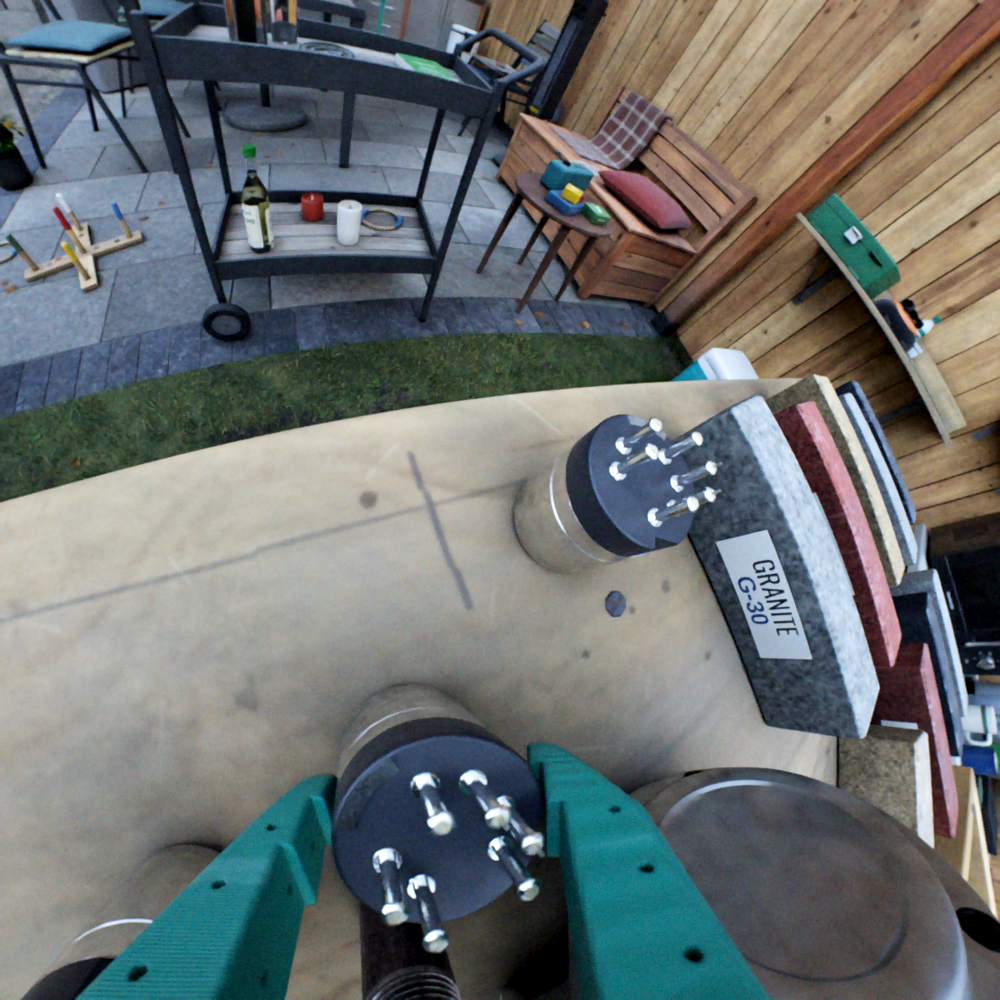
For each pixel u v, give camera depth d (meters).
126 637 0.053
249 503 0.073
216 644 0.061
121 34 0.597
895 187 0.673
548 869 0.066
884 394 0.945
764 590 0.096
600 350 1.485
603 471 0.065
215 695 0.057
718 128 1.098
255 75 0.351
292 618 0.069
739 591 0.104
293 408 0.916
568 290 1.580
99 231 0.810
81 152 0.856
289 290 1.035
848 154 0.699
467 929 0.054
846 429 0.143
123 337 0.768
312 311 1.042
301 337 0.998
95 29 0.532
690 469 0.109
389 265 0.906
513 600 0.089
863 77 0.583
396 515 0.085
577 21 1.101
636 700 0.091
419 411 0.097
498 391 1.191
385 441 0.091
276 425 0.880
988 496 0.678
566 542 0.077
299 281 1.061
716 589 0.113
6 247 0.641
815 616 0.082
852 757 0.111
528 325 1.374
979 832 0.122
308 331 1.013
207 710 0.055
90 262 0.751
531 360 1.301
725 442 0.095
